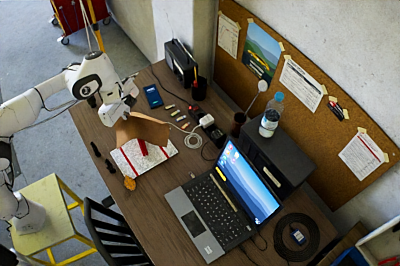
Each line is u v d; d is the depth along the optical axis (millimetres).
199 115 1415
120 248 1202
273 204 996
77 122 1411
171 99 1492
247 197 1114
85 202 1150
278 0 959
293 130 1298
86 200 1158
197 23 1346
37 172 2053
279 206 973
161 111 1452
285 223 1164
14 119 782
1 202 953
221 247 1099
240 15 1180
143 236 1131
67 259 1606
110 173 1272
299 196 1232
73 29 2702
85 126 1399
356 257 1008
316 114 1102
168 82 1552
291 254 1093
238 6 1155
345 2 722
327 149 1145
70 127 2276
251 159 1218
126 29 2796
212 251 1088
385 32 657
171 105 1462
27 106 805
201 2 1250
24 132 2241
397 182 871
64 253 1745
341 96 933
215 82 1757
